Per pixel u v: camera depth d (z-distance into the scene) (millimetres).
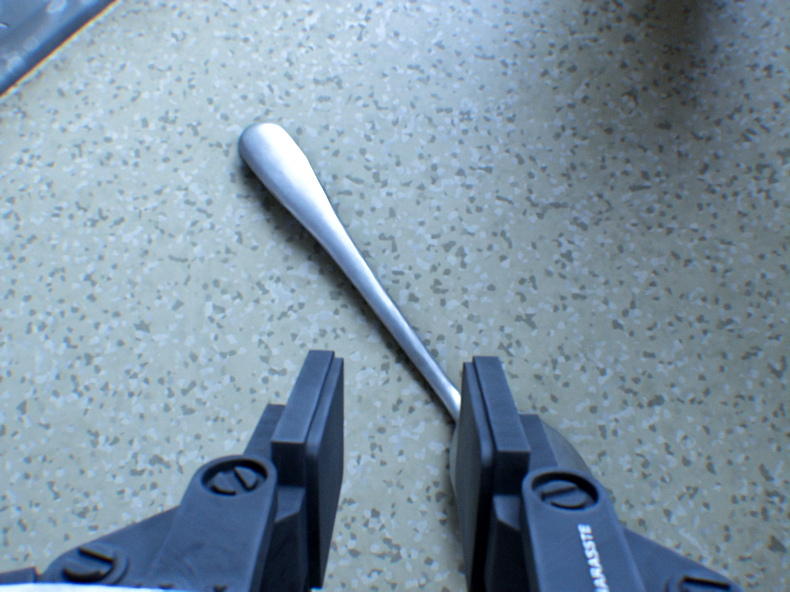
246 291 198
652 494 184
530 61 214
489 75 213
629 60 214
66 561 72
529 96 211
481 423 100
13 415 191
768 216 201
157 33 218
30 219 204
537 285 197
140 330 196
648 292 196
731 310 195
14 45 214
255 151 201
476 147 207
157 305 198
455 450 177
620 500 183
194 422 190
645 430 188
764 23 217
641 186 204
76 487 186
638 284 197
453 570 180
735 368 191
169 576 66
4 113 213
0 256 202
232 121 210
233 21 219
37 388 192
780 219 201
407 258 200
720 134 207
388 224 202
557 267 198
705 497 183
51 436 189
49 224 204
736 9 218
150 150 209
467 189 204
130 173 207
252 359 194
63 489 186
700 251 199
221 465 89
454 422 189
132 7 221
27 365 194
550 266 199
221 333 195
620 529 76
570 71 213
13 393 192
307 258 200
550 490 85
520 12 218
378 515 184
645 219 201
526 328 195
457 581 179
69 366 194
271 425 111
